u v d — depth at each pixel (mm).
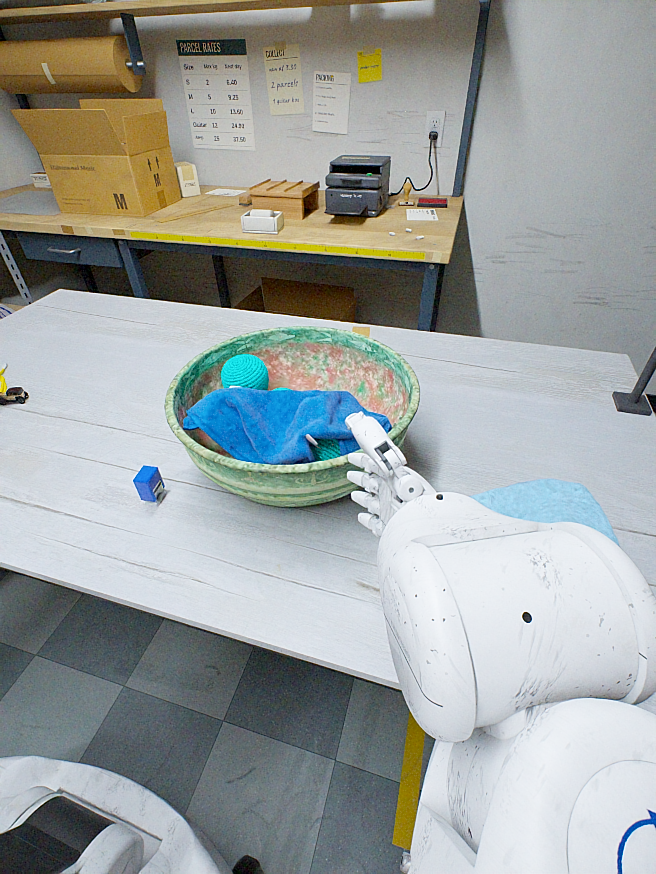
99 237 1576
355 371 849
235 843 958
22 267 2188
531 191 1701
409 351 1087
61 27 1806
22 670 1245
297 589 596
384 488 322
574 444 811
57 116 1402
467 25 1464
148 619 1354
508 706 160
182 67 1771
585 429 844
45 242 1657
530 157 1636
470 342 1117
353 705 1161
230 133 1873
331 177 1486
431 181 1775
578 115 1525
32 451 825
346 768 1057
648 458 779
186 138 1938
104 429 872
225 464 555
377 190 1477
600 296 1864
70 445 836
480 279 1959
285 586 600
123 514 703
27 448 832
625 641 163
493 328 2081
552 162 1627
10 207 1751
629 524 669
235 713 1152
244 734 1115
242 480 583
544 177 1662
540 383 968
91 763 1074
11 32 1871
